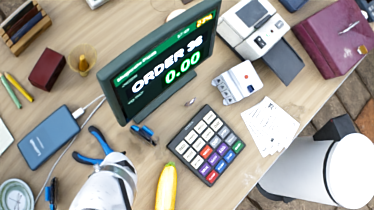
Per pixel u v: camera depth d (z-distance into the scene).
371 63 2.043
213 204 0.704
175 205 0.658
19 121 0.460
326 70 0.808
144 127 0.568
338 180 1.108
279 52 0.705
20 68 0.444
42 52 0.466
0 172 0.445
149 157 0.620
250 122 0.733
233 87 0.649
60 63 0.462
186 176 0.666
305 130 1.762
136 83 0.448
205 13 0.441
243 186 0.740
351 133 1.143
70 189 0.535
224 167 0.690
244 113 0.725
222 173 0.694
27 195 0.476
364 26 0.817
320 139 1.218
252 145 0.744
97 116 0.553
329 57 0.761
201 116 0.656
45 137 0.480
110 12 0.532
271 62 0.695
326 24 0.737
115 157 0.420
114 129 0.575
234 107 0.712
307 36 0.753
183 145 0.637
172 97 0.634
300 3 0.782
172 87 0.620
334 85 0.868
